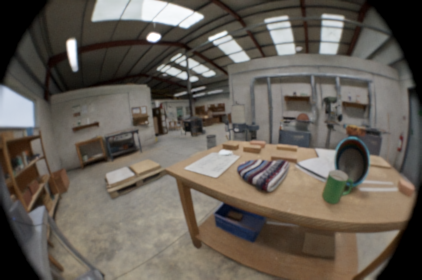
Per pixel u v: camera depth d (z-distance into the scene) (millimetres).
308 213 265
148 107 4997
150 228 1123
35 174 702
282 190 406
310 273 319
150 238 986
